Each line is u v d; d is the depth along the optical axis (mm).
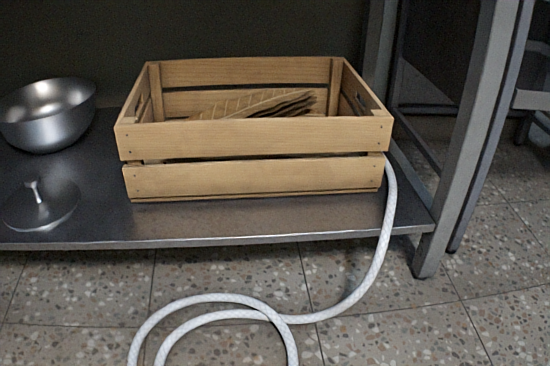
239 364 657
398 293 789
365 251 888
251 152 705
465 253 881
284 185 754
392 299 777
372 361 662
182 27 1029
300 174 743
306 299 778
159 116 973
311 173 744
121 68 1076
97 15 975
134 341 664
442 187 691
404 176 846
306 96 893
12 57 1000
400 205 765
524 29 573
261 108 825
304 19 1051
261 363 660
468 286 799
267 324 728
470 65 569
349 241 913
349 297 694
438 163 931
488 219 981
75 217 712
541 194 1076
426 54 939
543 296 763
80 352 651
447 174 671
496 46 516
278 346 689
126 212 730
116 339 682
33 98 968
